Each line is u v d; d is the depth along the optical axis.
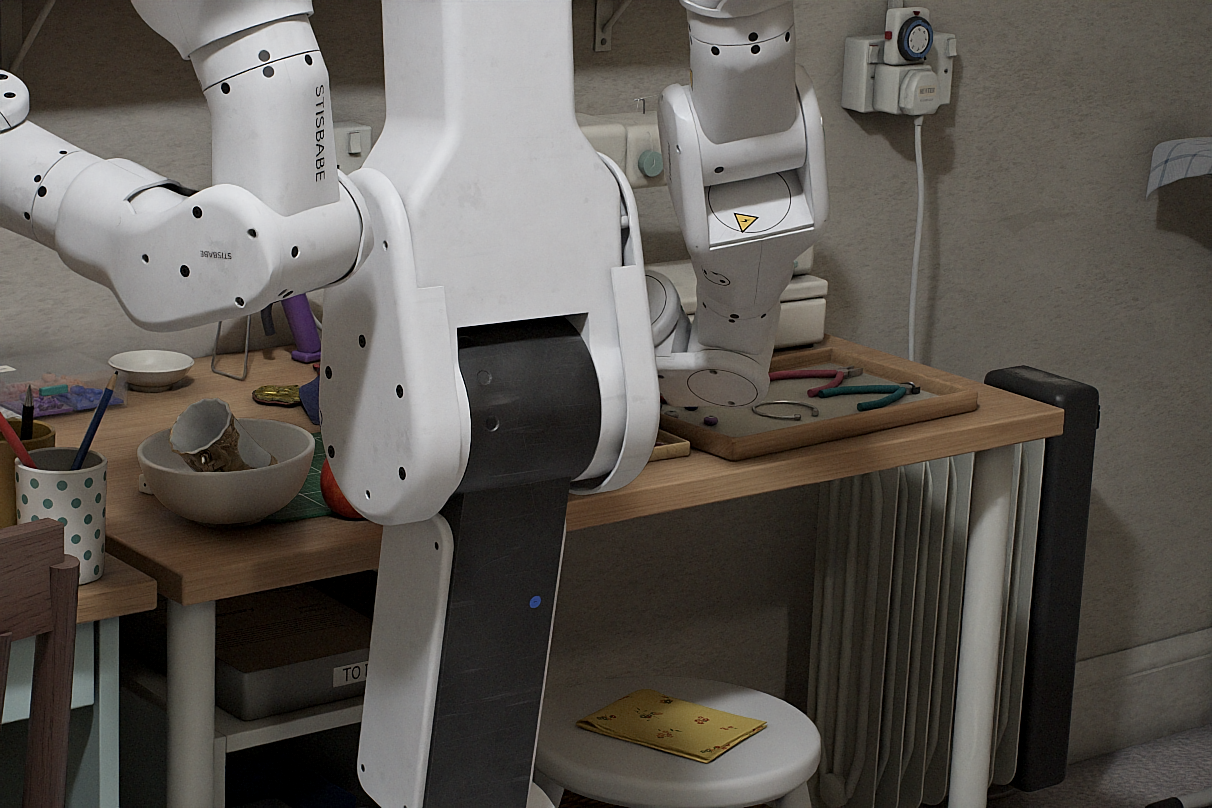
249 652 2.722
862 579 3.492
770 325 2.668
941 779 3.607
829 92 3.523
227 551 2.450
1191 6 3.884
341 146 3.065
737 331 2.644
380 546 2.506
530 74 2.188
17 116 2.187
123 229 2.098
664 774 2.788
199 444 2.526
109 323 2.988
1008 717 3.673
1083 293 3.885
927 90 3.481
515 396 2.199
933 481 3.491
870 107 3.517
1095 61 3.795
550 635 2.331
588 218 2.233
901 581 3.498
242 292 2.038
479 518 2.235
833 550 3.520
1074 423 3.586
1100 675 4.066
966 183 3.702
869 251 3.625
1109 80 3.820
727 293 2.575
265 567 2.437
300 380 2.987
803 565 3.681
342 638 2.768
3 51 2.842
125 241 2.094
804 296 3.177
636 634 3.534
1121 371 3.968
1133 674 4.109
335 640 2.762
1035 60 3.727
